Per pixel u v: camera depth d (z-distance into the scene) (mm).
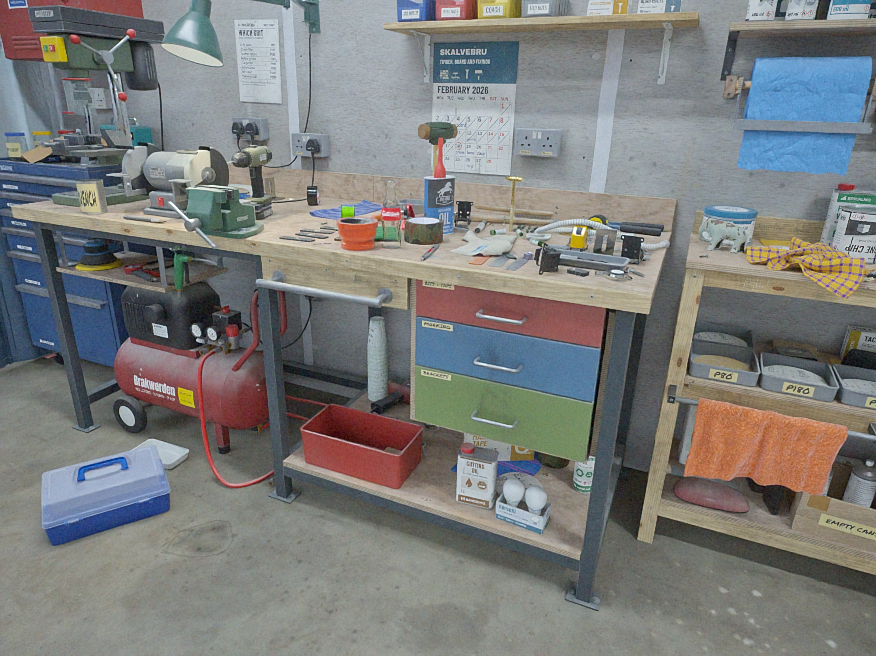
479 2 1693
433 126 1738
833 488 1723
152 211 1870
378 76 2074
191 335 2091
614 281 1282
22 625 1459
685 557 1729
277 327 1741
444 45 1938
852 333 1665
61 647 1403
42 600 1532
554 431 1416
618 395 1331
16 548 1705
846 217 1473
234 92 2351
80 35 1892
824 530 1568
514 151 1958
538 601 1564
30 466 2081
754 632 1486
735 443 1491
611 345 1301
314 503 1924
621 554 1735
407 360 2417
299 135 2234
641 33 1696
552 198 1935
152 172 1832
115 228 1799
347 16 2051
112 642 1419
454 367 1477
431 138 1756
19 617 1481
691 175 1759
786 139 1462
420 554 1717
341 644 1427
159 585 1587
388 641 1438
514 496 1597
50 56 1864
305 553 1711
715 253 1551
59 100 2782
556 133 1838
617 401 1336
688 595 1594
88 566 1646
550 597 1577
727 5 1591
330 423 1988
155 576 1617
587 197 1887
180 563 1664
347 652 1407
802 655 1426
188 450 2141
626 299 1214
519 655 1409
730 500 1673
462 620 1501
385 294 1476
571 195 1907
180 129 2529
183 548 1719
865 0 1362
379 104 2107
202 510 1879
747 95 1580
